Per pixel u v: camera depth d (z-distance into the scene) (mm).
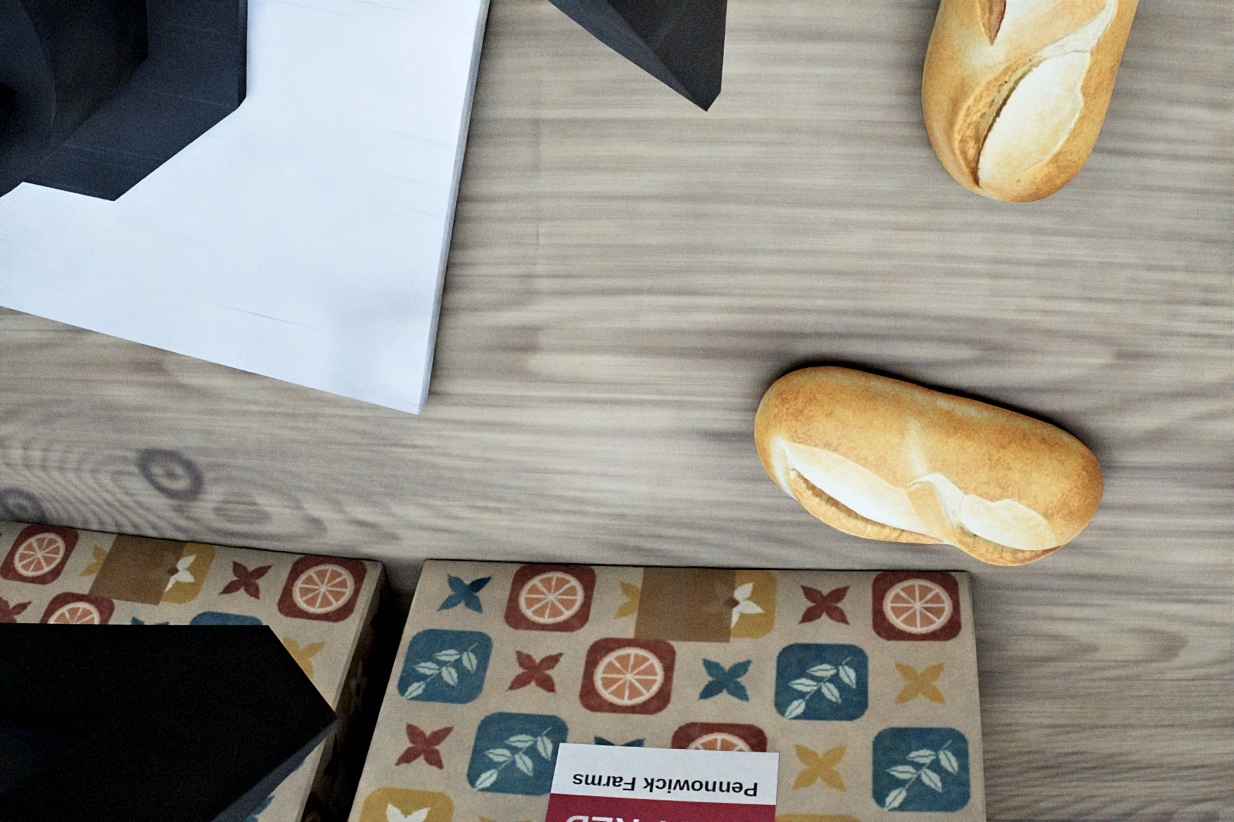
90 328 556
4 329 588
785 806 529
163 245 515
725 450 579
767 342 531
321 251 507
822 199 477
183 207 499
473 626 626
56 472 663
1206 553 587
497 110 468
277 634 635
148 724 74
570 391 566
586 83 455
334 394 588
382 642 677
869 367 533
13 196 505
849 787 532
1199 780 737
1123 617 629
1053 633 645
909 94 440
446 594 644
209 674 81
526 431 588
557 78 455
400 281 513
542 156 480
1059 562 605
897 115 447
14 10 348
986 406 526
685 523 619
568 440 588
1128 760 727
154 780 70
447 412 586
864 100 444
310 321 535
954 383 533
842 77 439
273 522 664
